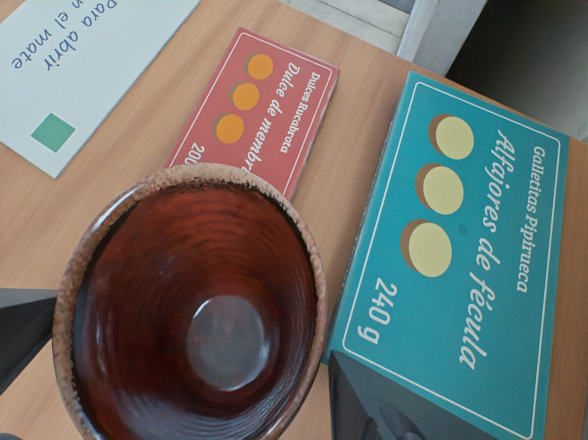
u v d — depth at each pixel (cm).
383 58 26.7
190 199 13.3
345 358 11.6
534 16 55.9
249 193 12.5
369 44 27.1
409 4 137.1
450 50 33.6
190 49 25.8
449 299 18.0
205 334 18.8
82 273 11.0
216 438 12.4
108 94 23.8
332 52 26.6
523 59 53.5
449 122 21.7
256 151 21.5
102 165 22.3
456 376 16.8
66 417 17.6
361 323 17.3
